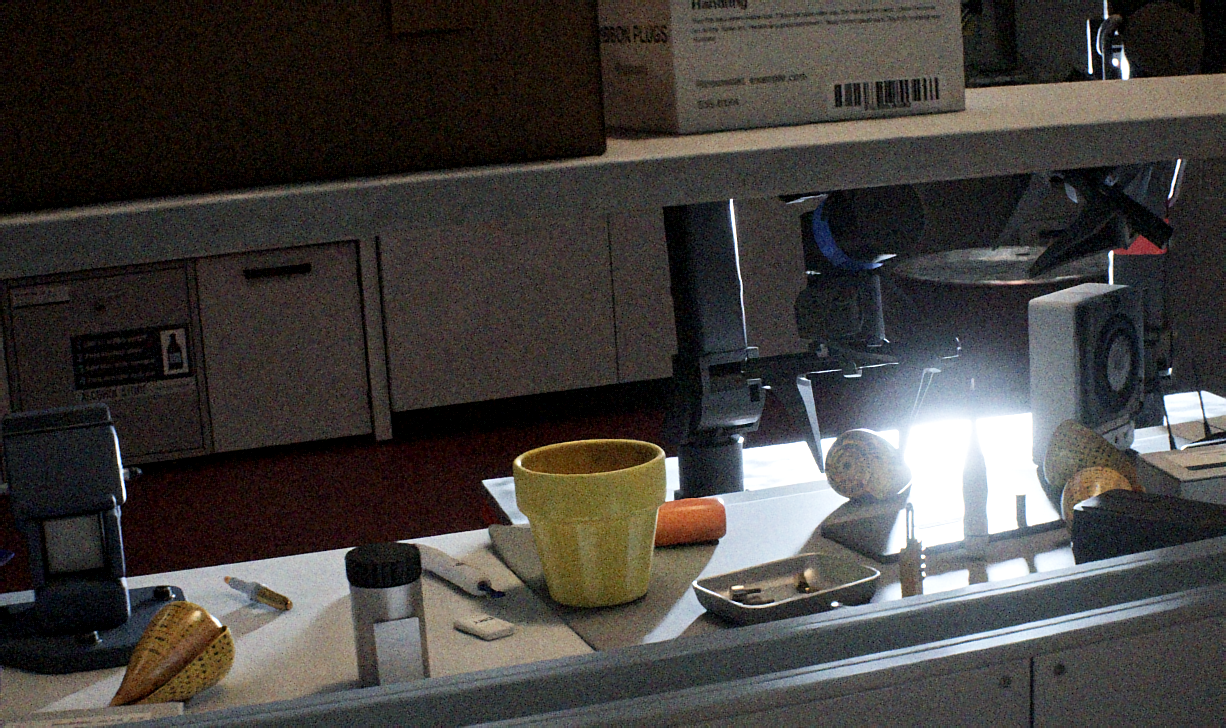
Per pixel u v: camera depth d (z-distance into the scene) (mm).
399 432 6051
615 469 1372
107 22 680
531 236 6014
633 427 6017
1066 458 1490
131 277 5703
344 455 5884
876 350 6518
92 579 1280
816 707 860
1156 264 1805
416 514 5150
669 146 754
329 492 5441
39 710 1168
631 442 1364
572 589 1311
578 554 1298
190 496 5485
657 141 783
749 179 730
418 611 1167
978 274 3862
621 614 1297
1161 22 1400
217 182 700
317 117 705
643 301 6159
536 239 6020
